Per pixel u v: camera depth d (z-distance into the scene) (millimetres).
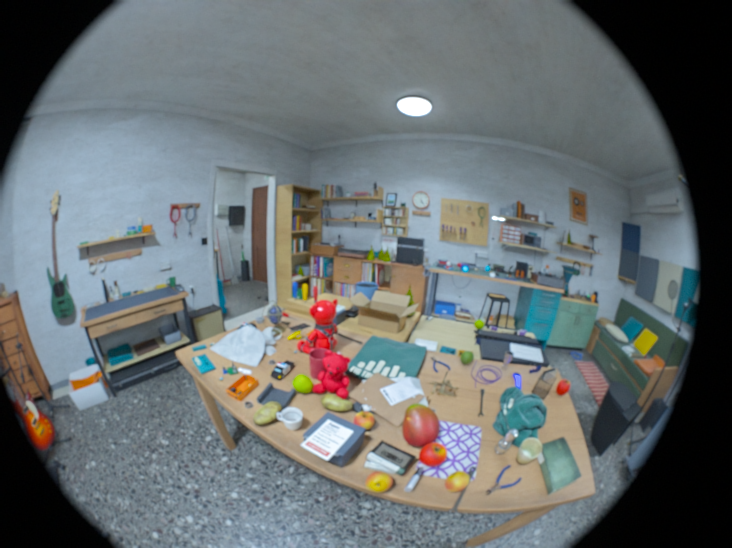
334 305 927
